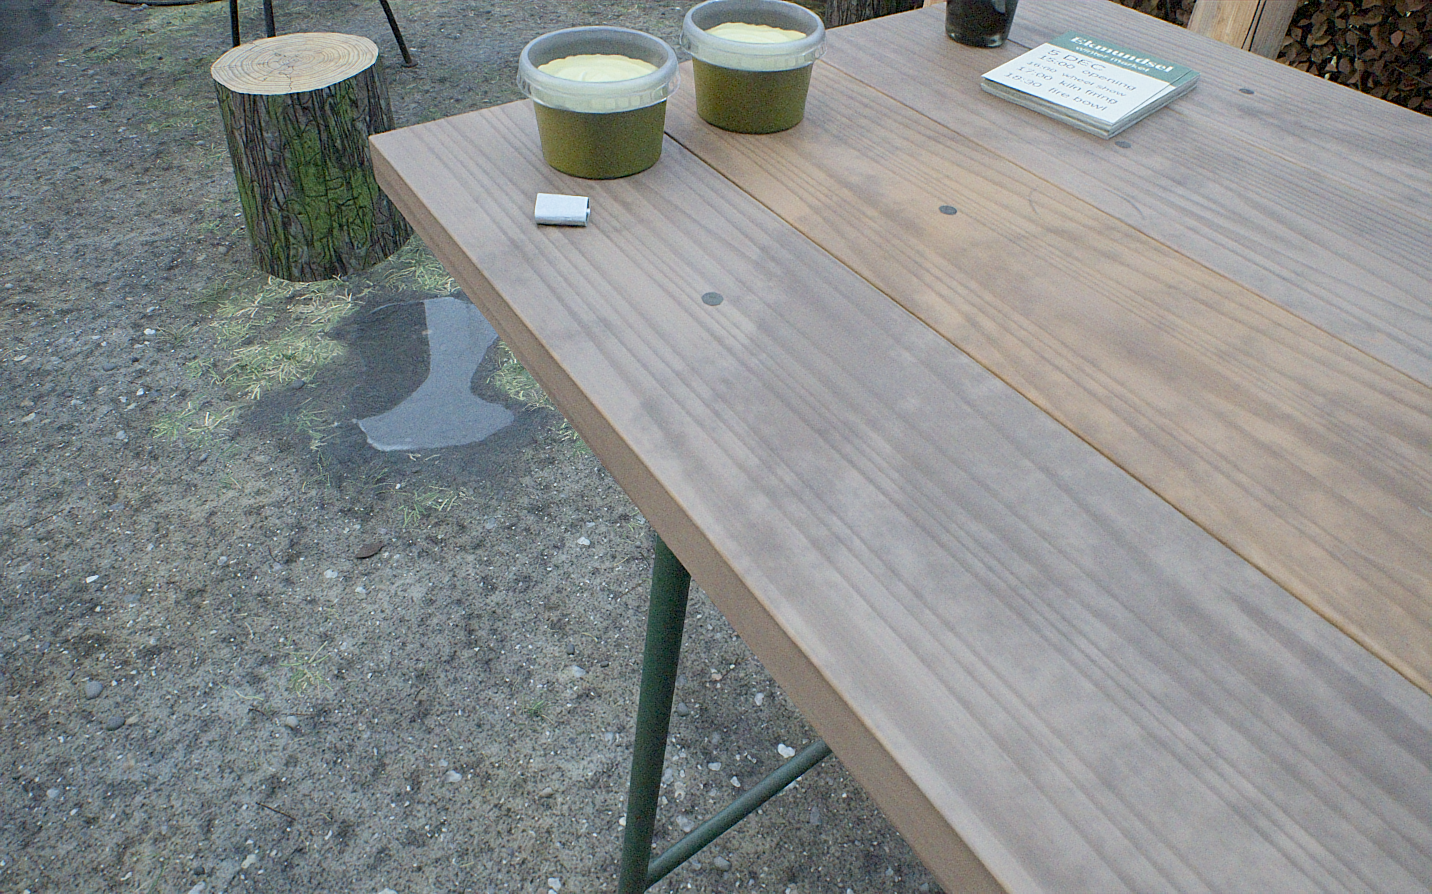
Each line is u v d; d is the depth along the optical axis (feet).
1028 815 0.881
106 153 7.575
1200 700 0.985
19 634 4.124
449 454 5.108
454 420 5.318
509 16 10.459
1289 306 1.579
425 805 3.630
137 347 5.691
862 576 1.091
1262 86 2.358
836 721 0.999
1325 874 0.852
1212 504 1.209
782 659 1.061
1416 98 6.916
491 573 4.504
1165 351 1.462
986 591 1.083
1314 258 1.707
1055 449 1.275
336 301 6.147
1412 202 1.901
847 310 1.505
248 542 4.578
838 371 1.383
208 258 6.470
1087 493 1.213
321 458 5.040
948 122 2.089
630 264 1.579
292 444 5.111
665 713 2.089
